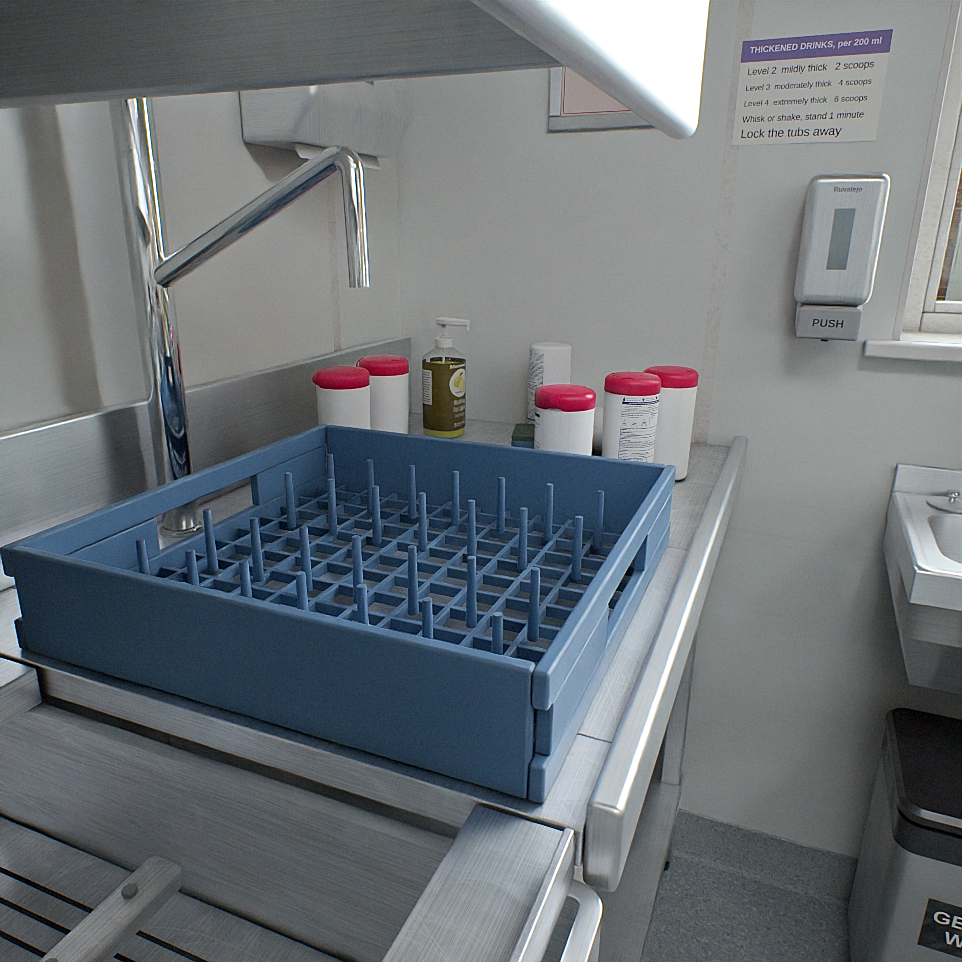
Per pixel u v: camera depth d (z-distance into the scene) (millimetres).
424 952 403
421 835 528
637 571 789
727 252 1294
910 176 1164
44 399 848
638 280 1365
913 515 1179
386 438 1045
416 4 362
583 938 451
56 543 699
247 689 586
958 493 1206
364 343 1455
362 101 1116
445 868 456
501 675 489
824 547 1371
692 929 1483
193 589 584
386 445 1048
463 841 476
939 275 1319
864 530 1336
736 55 1207
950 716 1369
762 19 1181
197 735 608
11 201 784
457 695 508
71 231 851
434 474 1032
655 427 1103
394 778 537
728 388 1357
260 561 784
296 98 1023
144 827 642
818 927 1490
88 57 443
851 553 1355
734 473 1147
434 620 715
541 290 1439
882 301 1226
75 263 861
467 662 497
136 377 962
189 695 615
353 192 732
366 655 529
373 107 1145
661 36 248
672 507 1064
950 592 977
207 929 610
